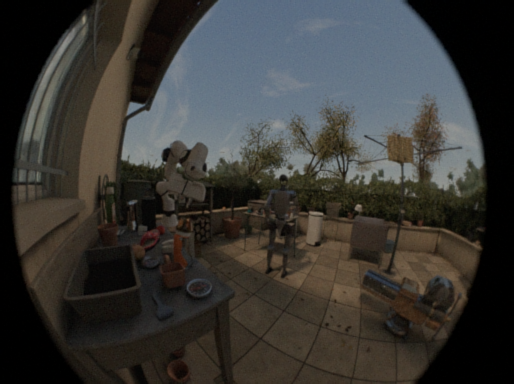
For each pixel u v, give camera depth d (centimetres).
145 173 239.9
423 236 136.2
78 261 14.3
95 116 37.9
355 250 230.2
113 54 26.4
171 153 83.2
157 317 19.7
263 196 522.8
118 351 8.8
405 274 102.3
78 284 10.6
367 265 164.6
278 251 253.6
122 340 10.0
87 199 42.7
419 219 153.6
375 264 160.3
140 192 157.3
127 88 103.5
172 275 29.6
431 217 136.4
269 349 67.3
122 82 70.6
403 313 40.8
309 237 284.9
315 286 142.4
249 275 172.9
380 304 79.3
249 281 159.4
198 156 61.3
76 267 12.4
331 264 191.3
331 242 290.1
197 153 61.2
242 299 126.0
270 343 72.8
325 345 61.5
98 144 54.7
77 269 12.5
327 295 122.1
